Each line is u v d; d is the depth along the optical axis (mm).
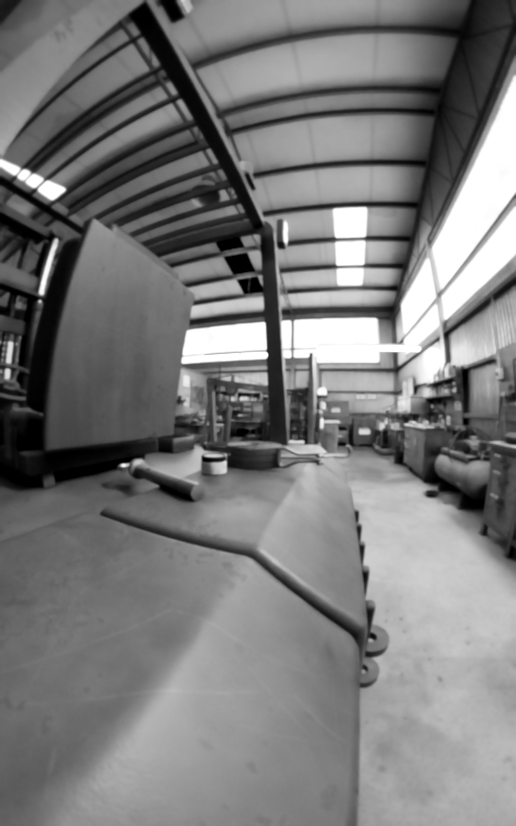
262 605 177
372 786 252
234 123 3133
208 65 1780
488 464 2229
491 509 1684
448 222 3353
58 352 356
